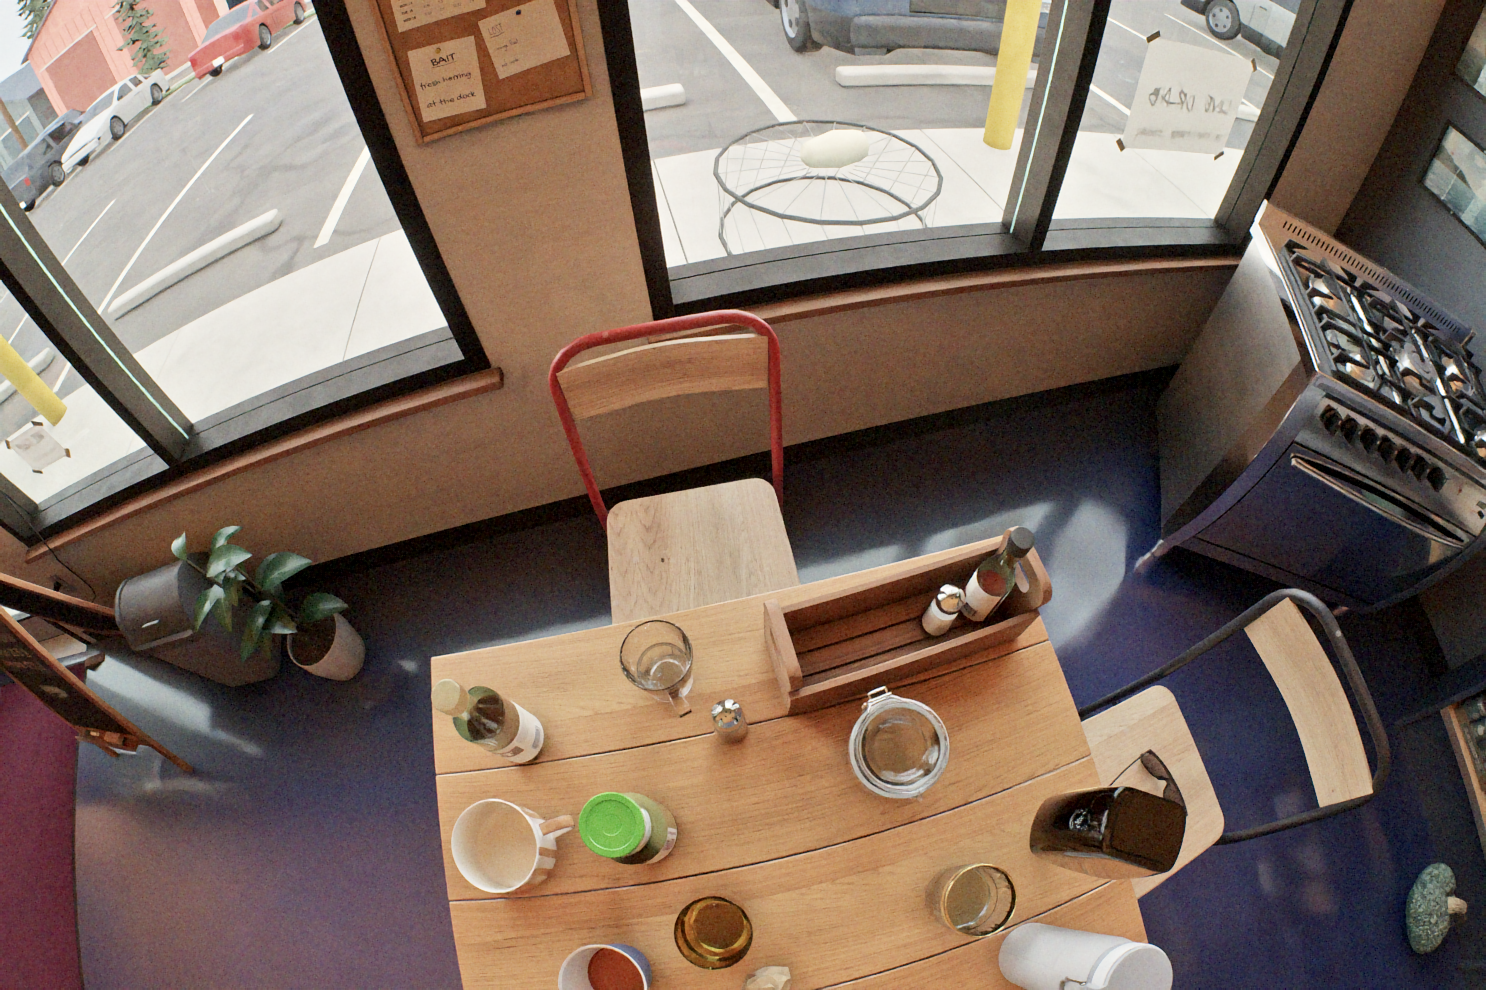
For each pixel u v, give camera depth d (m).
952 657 0.692
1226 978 0.924
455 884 0.587
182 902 1.058
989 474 1.744
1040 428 1.828
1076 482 1.718
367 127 0.702
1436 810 0.949
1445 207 0.877
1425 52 0.702
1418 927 0.744
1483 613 0.994
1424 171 0.904
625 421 1.448
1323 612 0.611
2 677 1.367
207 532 1.288
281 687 1.449
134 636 1.078
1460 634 1.093
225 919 1.059
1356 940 0.859
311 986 1.001
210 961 0.978
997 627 0.657
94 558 1.177
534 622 1.557
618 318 1.188
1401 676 1.249
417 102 0.699
